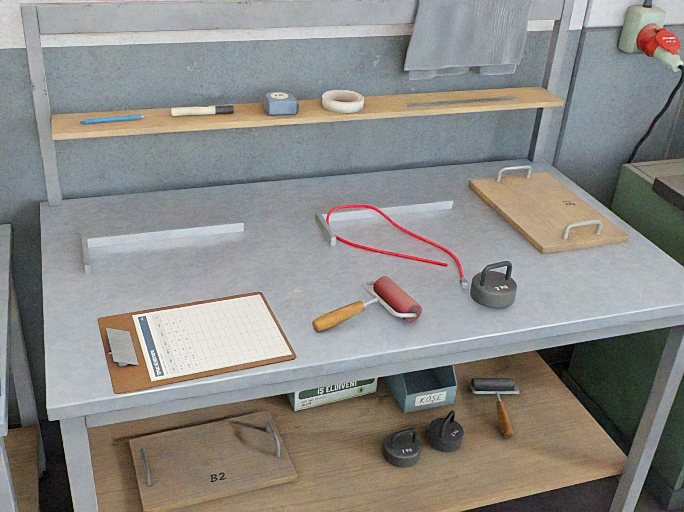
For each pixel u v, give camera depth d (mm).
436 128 2176
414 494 1882
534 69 2181
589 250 1823
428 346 1477
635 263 1785
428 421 2101
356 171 2163
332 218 1864
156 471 1871
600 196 2499
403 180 2086
